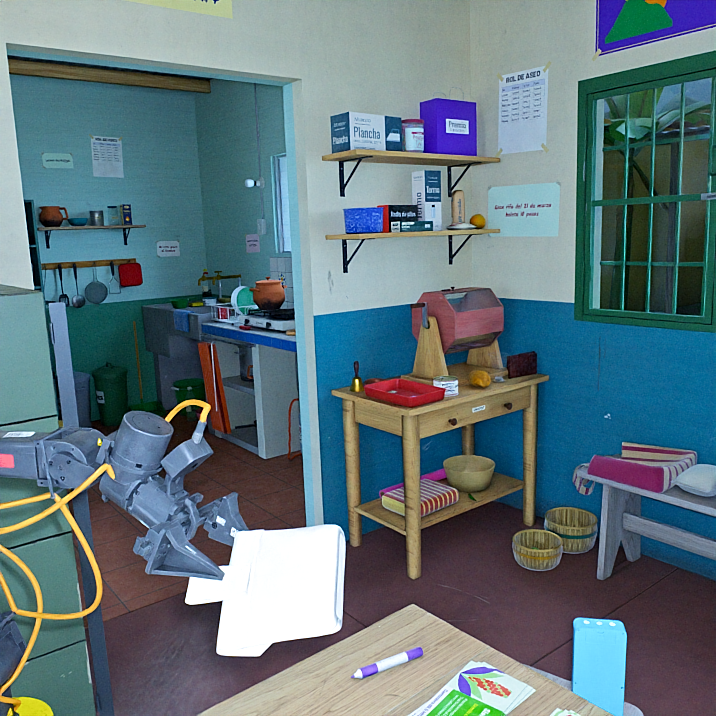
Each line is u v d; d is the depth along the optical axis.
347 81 2.862
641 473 2.506
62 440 0.817
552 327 3.129
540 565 2.791
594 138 2.843
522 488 3.409
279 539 0.781
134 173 5.446
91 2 2.201
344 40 2.828
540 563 2.786
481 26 3.208
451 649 1.118
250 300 4.842
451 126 3.078
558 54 2.904
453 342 2.951
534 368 3.144
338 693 1.020
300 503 3.624
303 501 3.650
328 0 2.757
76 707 1.814
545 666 2.193
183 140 5.665
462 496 3.123
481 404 2.912
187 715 2.026
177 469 0.781
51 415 1.689
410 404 2.631
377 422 2.867
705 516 2.671
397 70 3.021
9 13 2.059
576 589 2.655
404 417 2.674
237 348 4.868
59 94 5.029
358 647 1.133
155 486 0.813
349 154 2.677
